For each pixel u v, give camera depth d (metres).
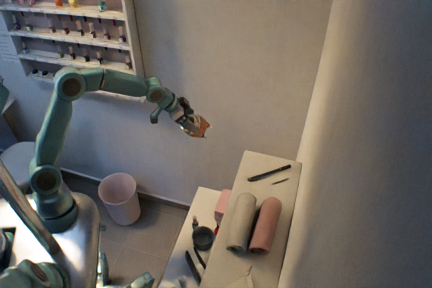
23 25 1.605
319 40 1.269
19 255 1.133
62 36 1.522
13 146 2.092
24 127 2.306
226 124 1.728
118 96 1.689
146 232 2.312
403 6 0.199
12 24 1.587
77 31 1.500
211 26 1.359
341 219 0.270
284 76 1.432
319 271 0.308
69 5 1.430
